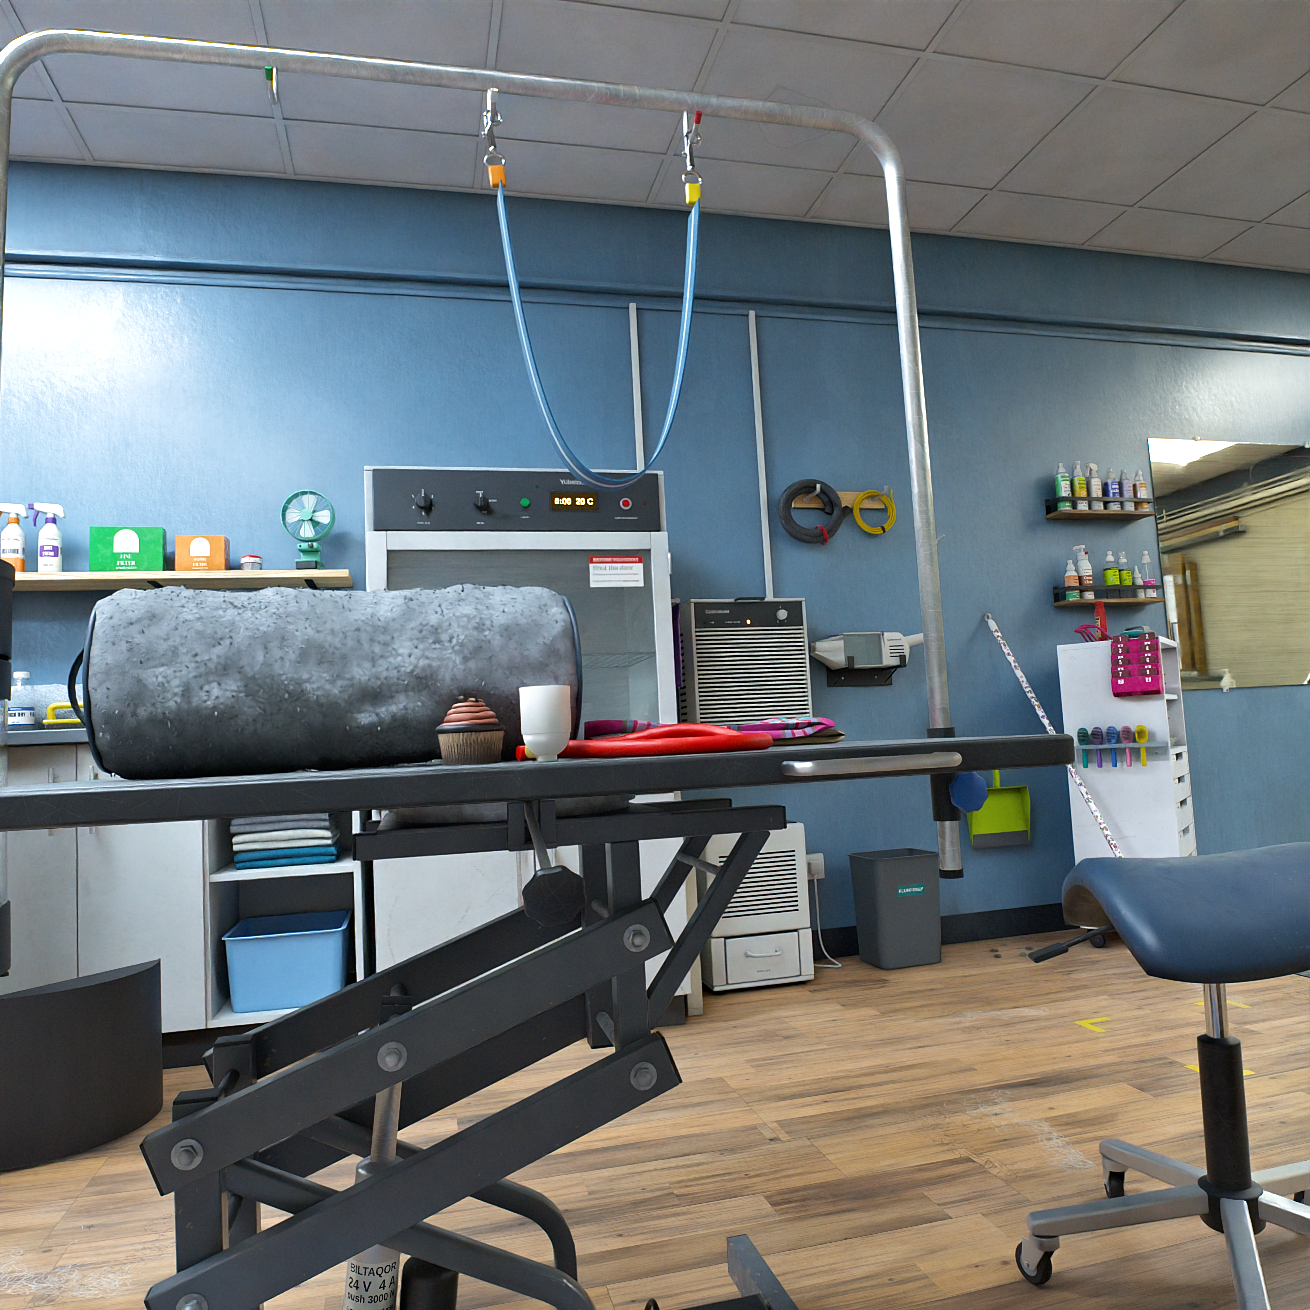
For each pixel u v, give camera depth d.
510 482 2.622
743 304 3.520
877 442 3.595
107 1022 1.965
